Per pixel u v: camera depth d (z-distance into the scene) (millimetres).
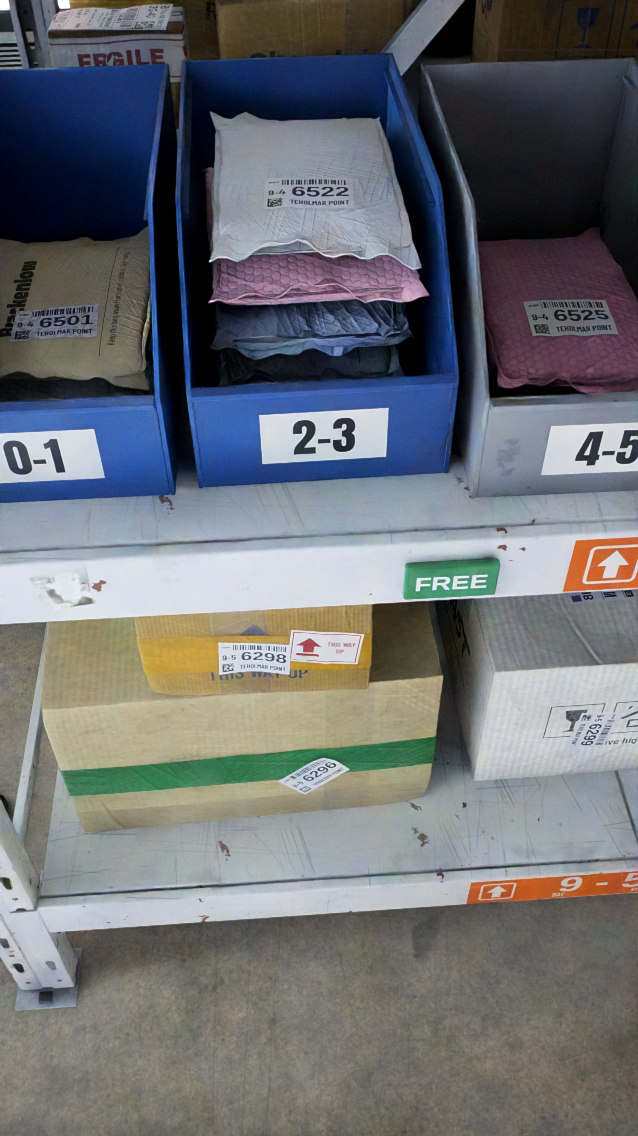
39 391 664
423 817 988
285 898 943
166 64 744
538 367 644
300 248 590
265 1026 1040
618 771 1024
